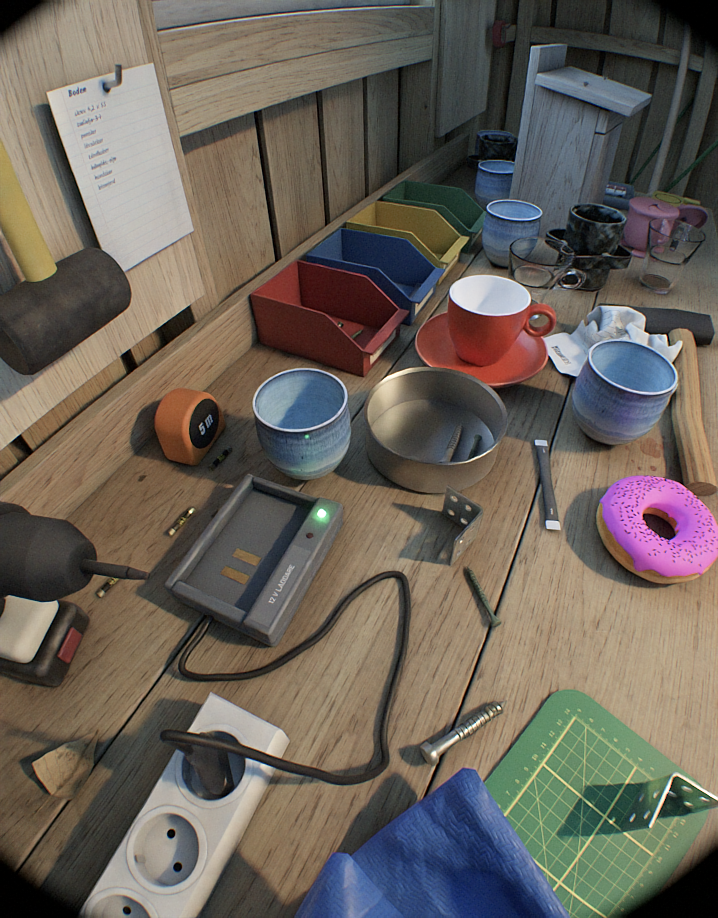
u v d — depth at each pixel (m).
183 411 0.446
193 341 0.521
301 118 0.683
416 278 0.698
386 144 0.945
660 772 0.275
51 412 0.487
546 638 0.347
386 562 0.398
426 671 0.336
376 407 0.499
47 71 0.290
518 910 0.215
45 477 0.405
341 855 0.214
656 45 1.090
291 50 0.518
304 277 0.642
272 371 0.585
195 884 0.220
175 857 0.239
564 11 1.191
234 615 0.340
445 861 0.235
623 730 0.296
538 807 0.269
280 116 0.641
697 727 0.293
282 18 0.484
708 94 1.104
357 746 0.303
